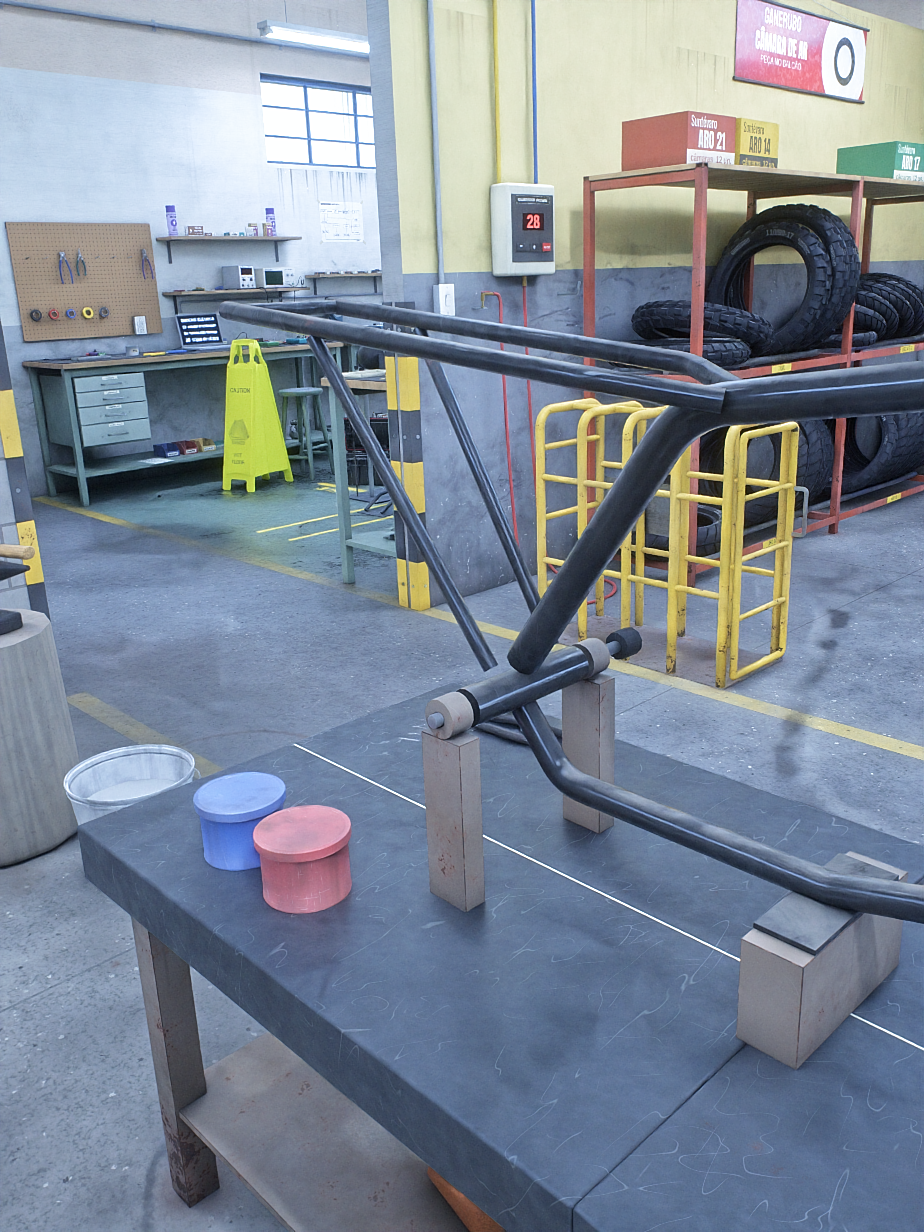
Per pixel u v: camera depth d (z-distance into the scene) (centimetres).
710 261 512.8
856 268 473.5
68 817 251.5
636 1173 80.1
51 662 246.3
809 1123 84.2
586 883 118.8
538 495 366.8
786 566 338.8
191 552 528.7
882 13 661.8
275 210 775.0
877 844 124.6
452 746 108.8
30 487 687.9
